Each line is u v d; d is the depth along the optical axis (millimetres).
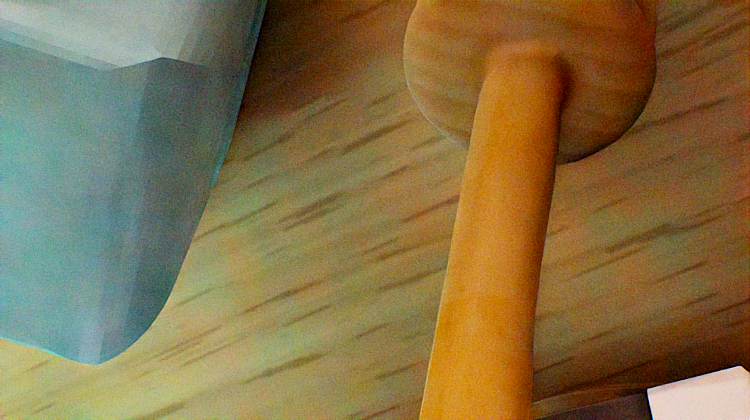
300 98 165
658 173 164
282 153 171
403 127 165
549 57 124
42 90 127
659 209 166
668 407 75
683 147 161
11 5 124
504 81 122
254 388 195
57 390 202
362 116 165
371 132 167
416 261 177
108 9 126
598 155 163
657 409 75
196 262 183
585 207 168
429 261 177
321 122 167
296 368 192
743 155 160
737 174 162
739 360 178
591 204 168
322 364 191
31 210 135
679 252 170
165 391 199
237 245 180
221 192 176
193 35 128
